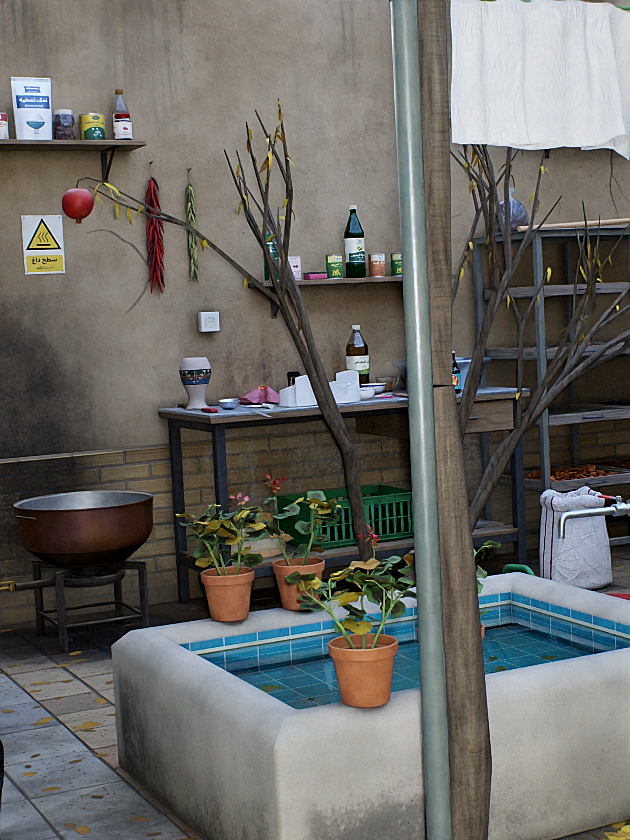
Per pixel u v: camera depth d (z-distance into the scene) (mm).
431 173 2504
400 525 6012
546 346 6754
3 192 5630
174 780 3430
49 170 5709
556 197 6824
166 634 3786
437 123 2504
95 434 5851
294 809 2871
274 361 6198
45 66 5680
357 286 6363
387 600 3017
